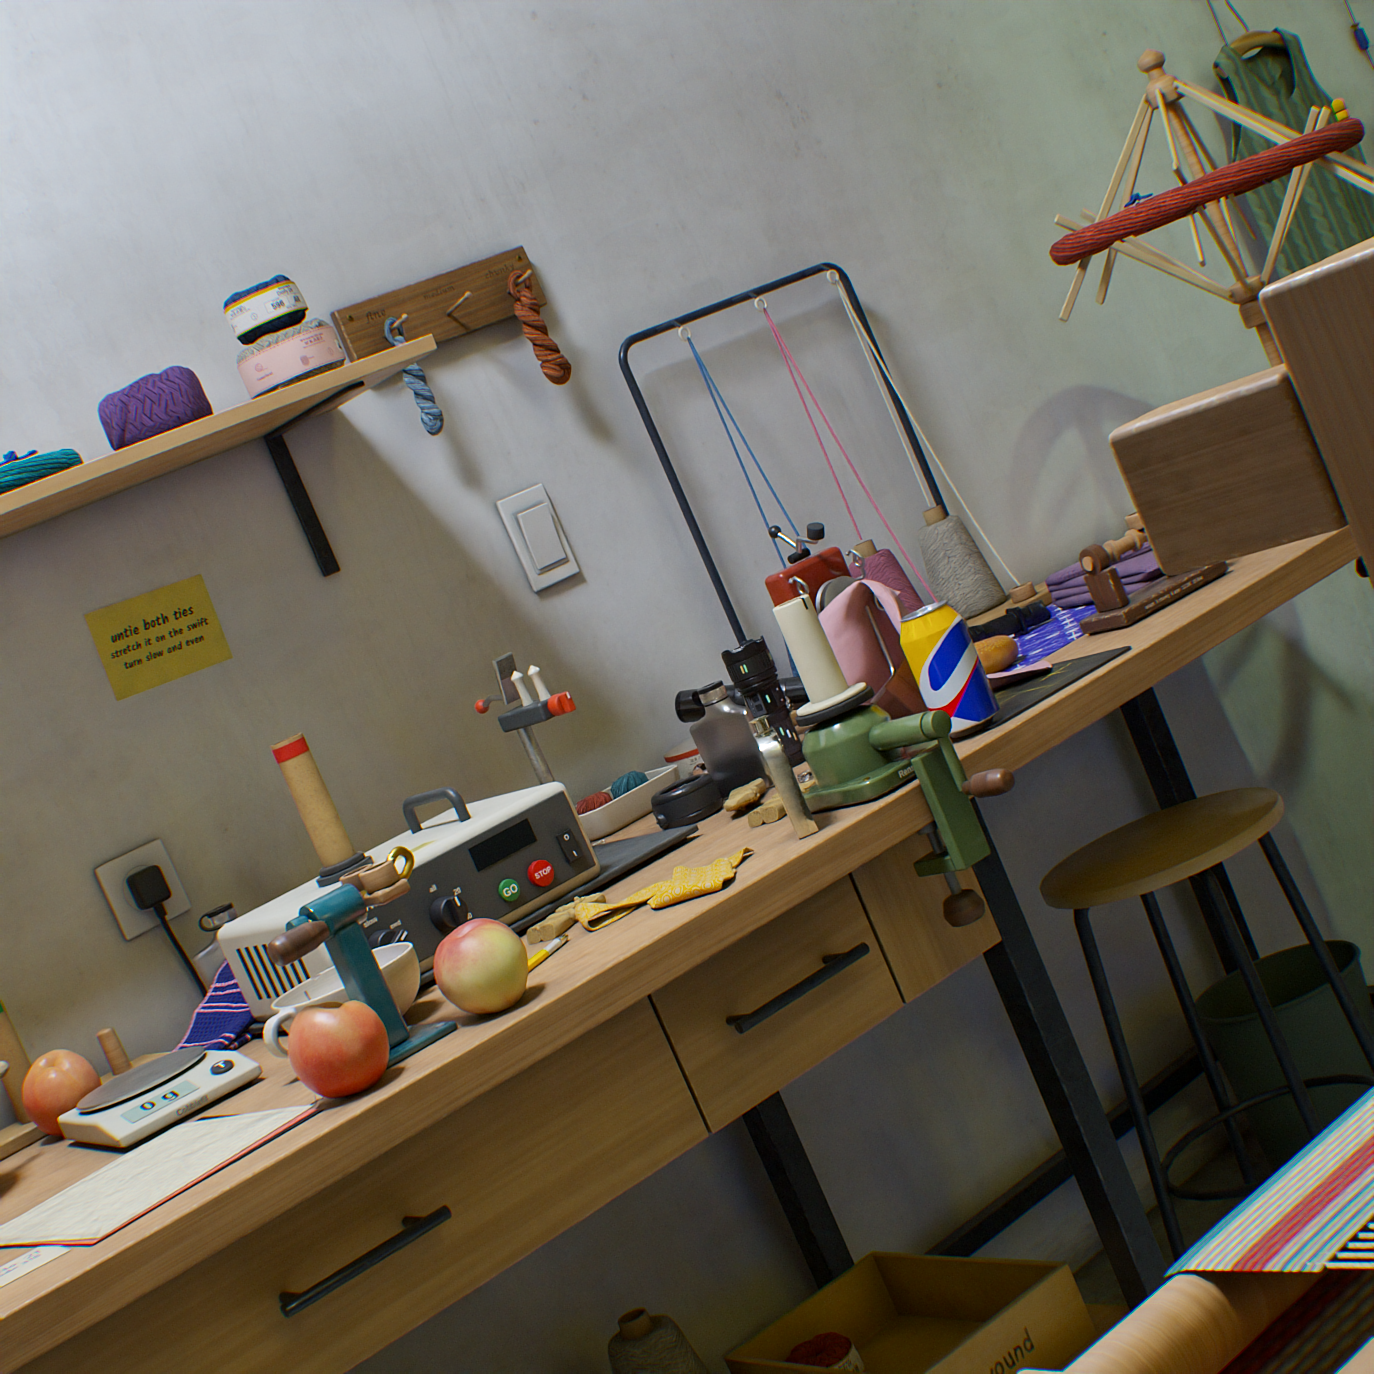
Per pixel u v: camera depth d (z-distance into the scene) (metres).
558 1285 2.734
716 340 3.100
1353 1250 0.897
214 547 2.640
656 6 3.137
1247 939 3.377
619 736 2.911
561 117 3.015
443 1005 2.124
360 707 2.713
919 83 3.396
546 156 2.991
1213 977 3.439
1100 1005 2.739
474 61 2.951
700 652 3.002
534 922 2.316
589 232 3.010
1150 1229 2.450
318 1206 1.920
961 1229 3.016
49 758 2.488
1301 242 3.736
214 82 2.732
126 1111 2.097
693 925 2.047
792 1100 2.969
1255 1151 3.331
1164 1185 2.754
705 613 3.016
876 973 2.292
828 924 2.268
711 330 3.097
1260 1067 3.047
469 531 2.835
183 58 2.714
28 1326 1.656
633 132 3.078
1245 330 3.724
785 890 2.110
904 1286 2.722
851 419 3.211
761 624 3.065
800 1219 2.863
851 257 3.261
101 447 2.579
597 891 2.379
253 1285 1.875
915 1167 3.064
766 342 3.148
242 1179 1.773
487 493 2.859
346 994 2.047
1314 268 0.532
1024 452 3.390
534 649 2.861
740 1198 2.900
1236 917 3.371
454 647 2.797
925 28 3.424
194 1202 1.757
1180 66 3.748
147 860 2.523
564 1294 2.737
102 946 2.488
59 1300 1.673
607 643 2.923
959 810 2.220
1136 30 3.700
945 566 3.125
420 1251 1.966
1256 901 3.519
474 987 1.959
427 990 2.233
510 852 2.313
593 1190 2.072
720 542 3.048
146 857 2.523
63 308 2.579
